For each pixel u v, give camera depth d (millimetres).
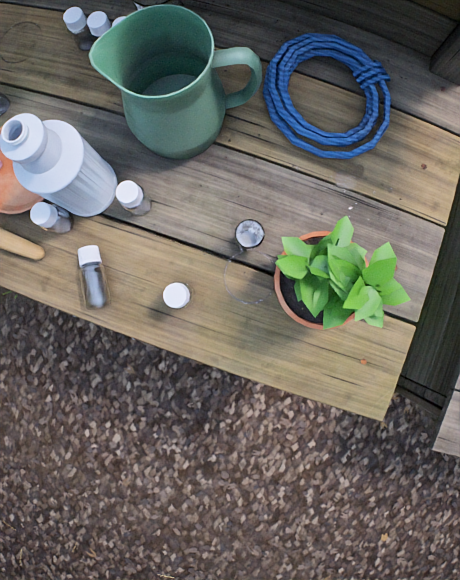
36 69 649
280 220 645
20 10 653
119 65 482
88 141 646
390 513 1478
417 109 653
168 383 1485
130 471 1474
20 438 1474
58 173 468
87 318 637
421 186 649
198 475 1477
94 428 1478
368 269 421
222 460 1479
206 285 640
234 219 644
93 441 1476
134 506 1470
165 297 556
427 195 649
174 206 644
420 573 1471
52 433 1476
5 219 641
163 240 642
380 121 652
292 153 648
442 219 648
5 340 1484
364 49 656
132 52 498
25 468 1469
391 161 650
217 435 1481
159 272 640
